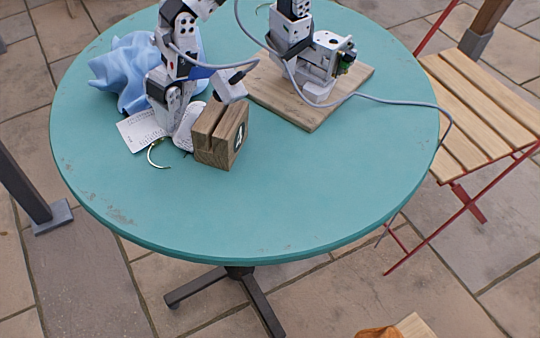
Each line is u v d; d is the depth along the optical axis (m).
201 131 0.475
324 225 0.465
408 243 1.244
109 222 0.483
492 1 1.483
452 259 1.207
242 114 0.489
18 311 1.193
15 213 1.395
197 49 0.432
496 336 1.071
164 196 0.501
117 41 0.607
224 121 0.482
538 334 1.069
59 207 1.366
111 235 1.318
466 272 1.181
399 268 1.201
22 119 1.656
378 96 0.580
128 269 1.252
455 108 0.920
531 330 1.075
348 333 1.104
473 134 0.873
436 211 1.304
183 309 1.166
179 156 0.537
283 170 0.514
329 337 1.101
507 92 0.942
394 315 1.124
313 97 0.558
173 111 0.488
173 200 0.497
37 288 1.227
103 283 1.225
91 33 1.975
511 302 1.121
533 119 0.888
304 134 0.546
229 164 0.506
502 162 1.401
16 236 1.337
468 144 0.858
